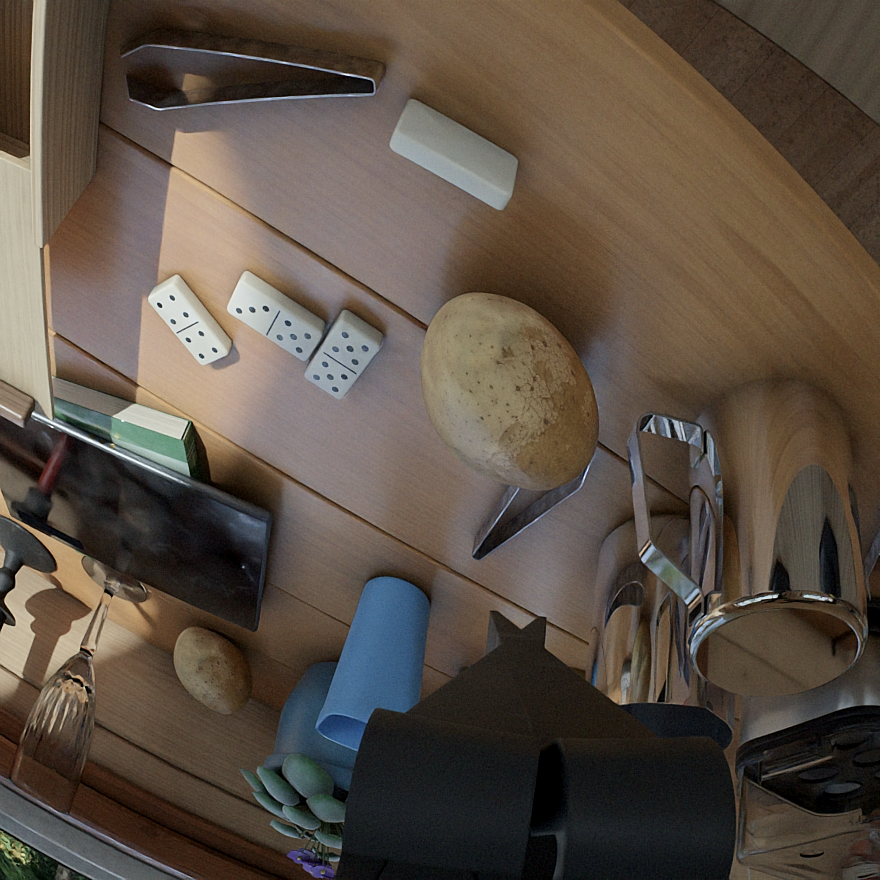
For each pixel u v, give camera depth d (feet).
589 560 1.509
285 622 2.066
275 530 1.706
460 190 0.969
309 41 0.851
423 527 1.554
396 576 1.726
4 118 0.980
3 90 0.940
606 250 0.983
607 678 1.218
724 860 0.228
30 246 0.983
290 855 1.960
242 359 1.306
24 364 1.202
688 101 0.800
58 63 0.773
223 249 1.129
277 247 1.105
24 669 2.250
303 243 1.090
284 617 2.043
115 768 2.290
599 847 0.231
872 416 1.058
